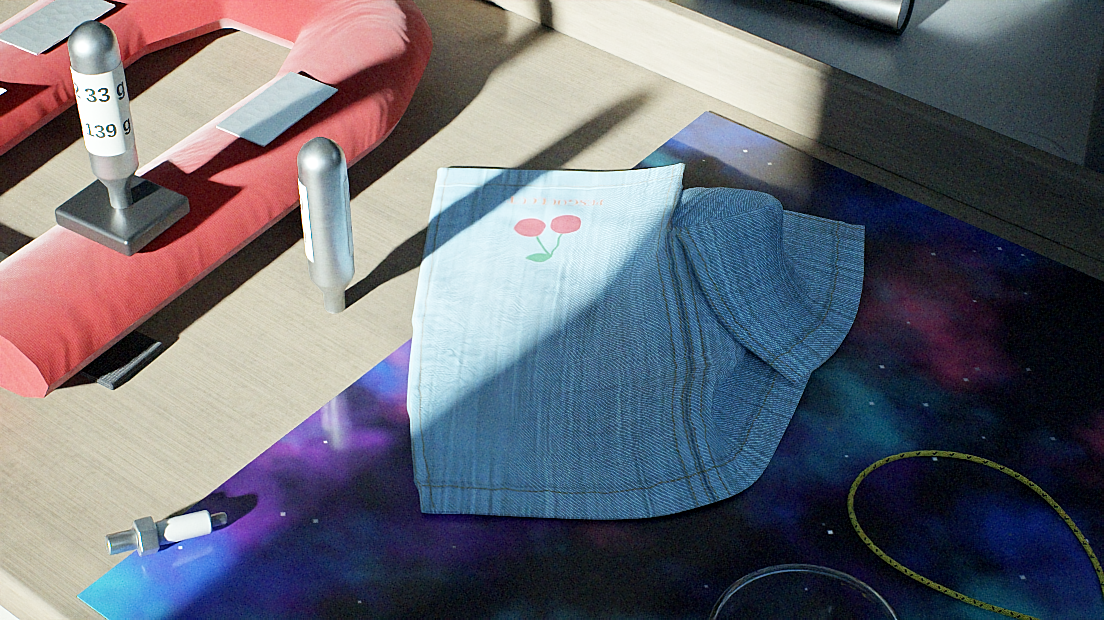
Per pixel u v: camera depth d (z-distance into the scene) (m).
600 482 0.888
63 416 0.928
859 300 0.998
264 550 0.857
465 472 0.893
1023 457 0.910
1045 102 1.213
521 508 0.875
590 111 1.147
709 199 1.013
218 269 1.021
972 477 0.899
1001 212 1.059
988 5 1.309
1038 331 0.984
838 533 0.869
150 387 0.946
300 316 0.991
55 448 0.911
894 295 1.007
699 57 1.147
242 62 1.187
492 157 1.107
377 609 0.830
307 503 0.881
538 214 1.057
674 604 0.834
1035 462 0.907
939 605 0.835
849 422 0.928
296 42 1.143
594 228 1.042
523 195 1.071
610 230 1.035
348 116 1.073
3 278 0.946
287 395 0.942
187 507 0.880
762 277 0.967
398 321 0.988
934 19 1.294
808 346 0.962
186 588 0.839
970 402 0.940
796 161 1.104
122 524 0.871
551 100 1.156
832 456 0.909
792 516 0.877
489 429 0.917
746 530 0.870
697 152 1.110
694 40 1.142
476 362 0.956
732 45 1.124
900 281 1.016
